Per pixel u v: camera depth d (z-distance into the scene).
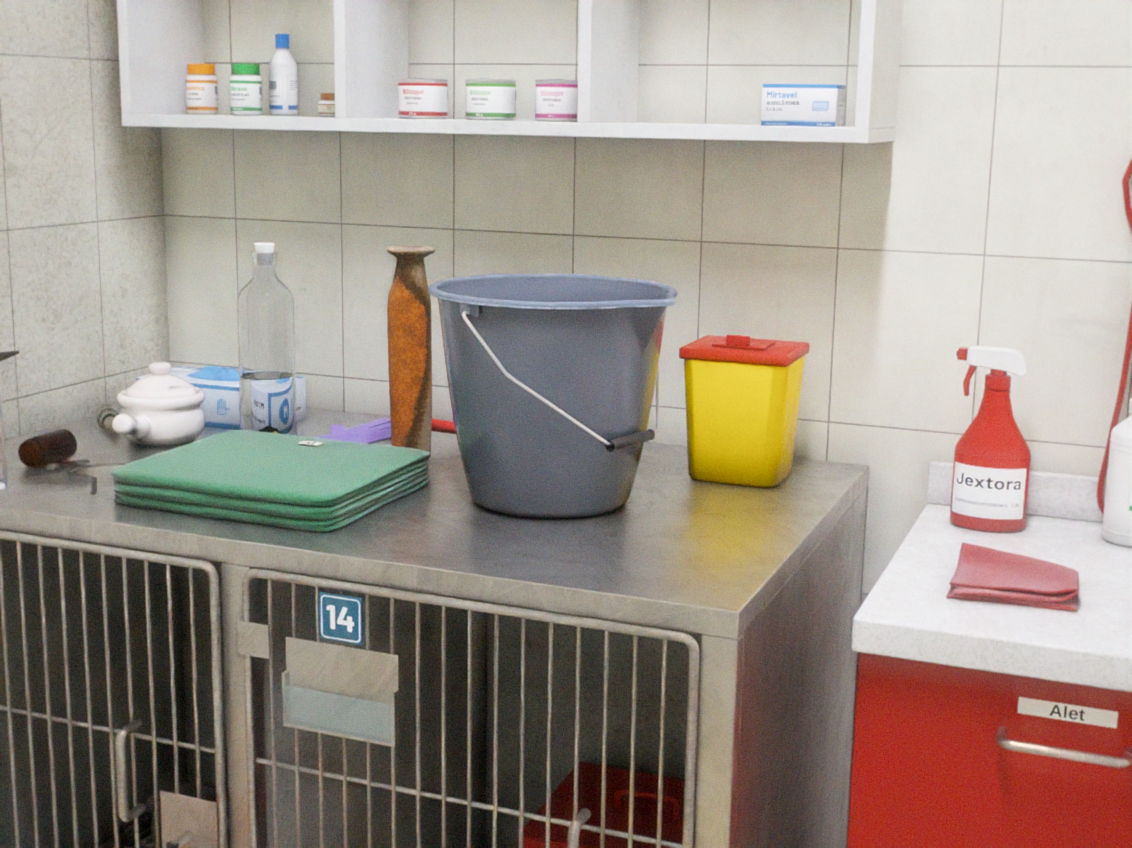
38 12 2.204
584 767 2.322
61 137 2.274
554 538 1.751
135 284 2.470
